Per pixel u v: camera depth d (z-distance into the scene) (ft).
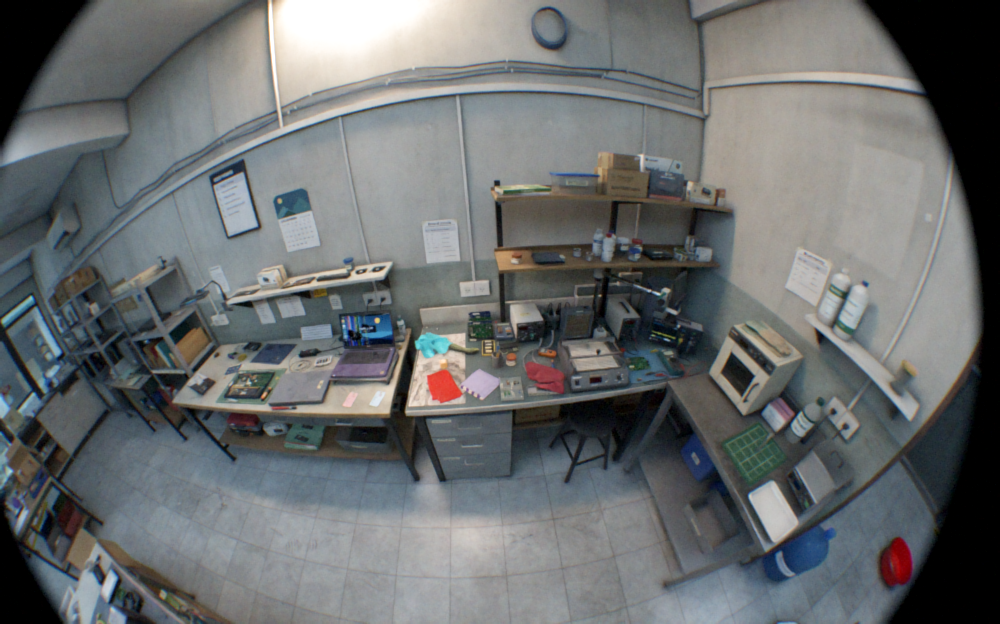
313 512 4.626
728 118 2.818
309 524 4.382
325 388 4.287
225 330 5.698
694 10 2.039
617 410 5.802
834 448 1.397
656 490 3.855
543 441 5.991
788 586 1.748
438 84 3.350
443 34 2.858
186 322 5.313
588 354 3.944
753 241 3.118
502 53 3.073
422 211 4.533
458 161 4.085
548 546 4.014
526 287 5.418
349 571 3.663
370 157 3.948
